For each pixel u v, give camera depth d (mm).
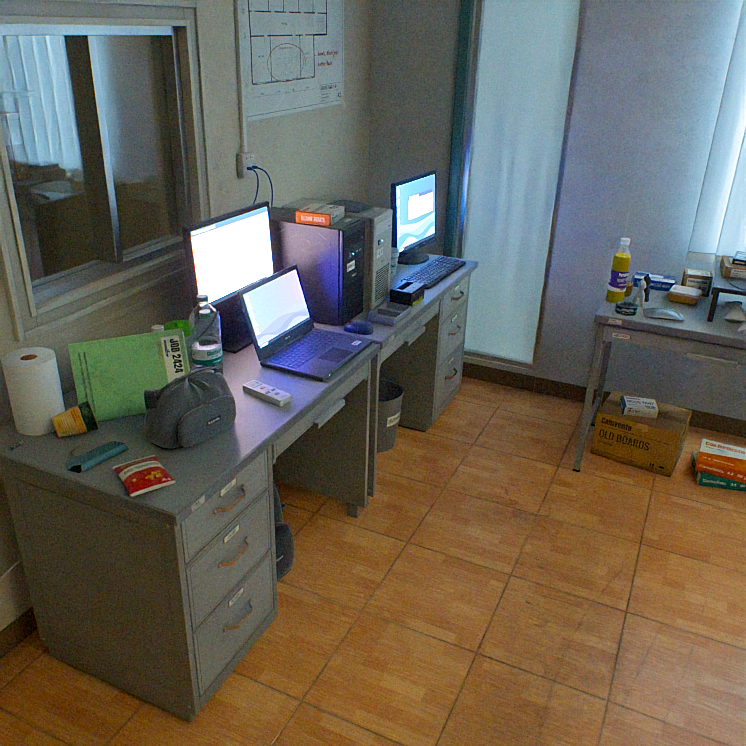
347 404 2682
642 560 2692
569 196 3452
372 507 2947
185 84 2442
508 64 3384
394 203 3214
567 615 2430
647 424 3173
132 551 1805
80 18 1975
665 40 3041
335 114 3402
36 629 2319
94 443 1922
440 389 3456
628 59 3126
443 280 3222
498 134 3526
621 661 2259
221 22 2534
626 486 3126
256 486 2015
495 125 3516
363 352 2496
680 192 3239
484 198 3678
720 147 3037
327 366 2348
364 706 2087
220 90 2605
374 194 3881
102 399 2024
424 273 3231
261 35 2749
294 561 2640
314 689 2136
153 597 1842
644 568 2652
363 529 2817
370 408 2741
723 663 2261
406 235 3357
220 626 1994
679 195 3245
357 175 3743
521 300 3803
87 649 2083
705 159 3147
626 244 2909
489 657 2260
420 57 3501
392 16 3483
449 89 3500
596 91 3228
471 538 2783
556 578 2592
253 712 2060
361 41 3484
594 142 3312
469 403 3779
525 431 3531
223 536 1908
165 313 2584
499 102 3467
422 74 3528
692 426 3616
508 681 2179
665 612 2454
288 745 1969
